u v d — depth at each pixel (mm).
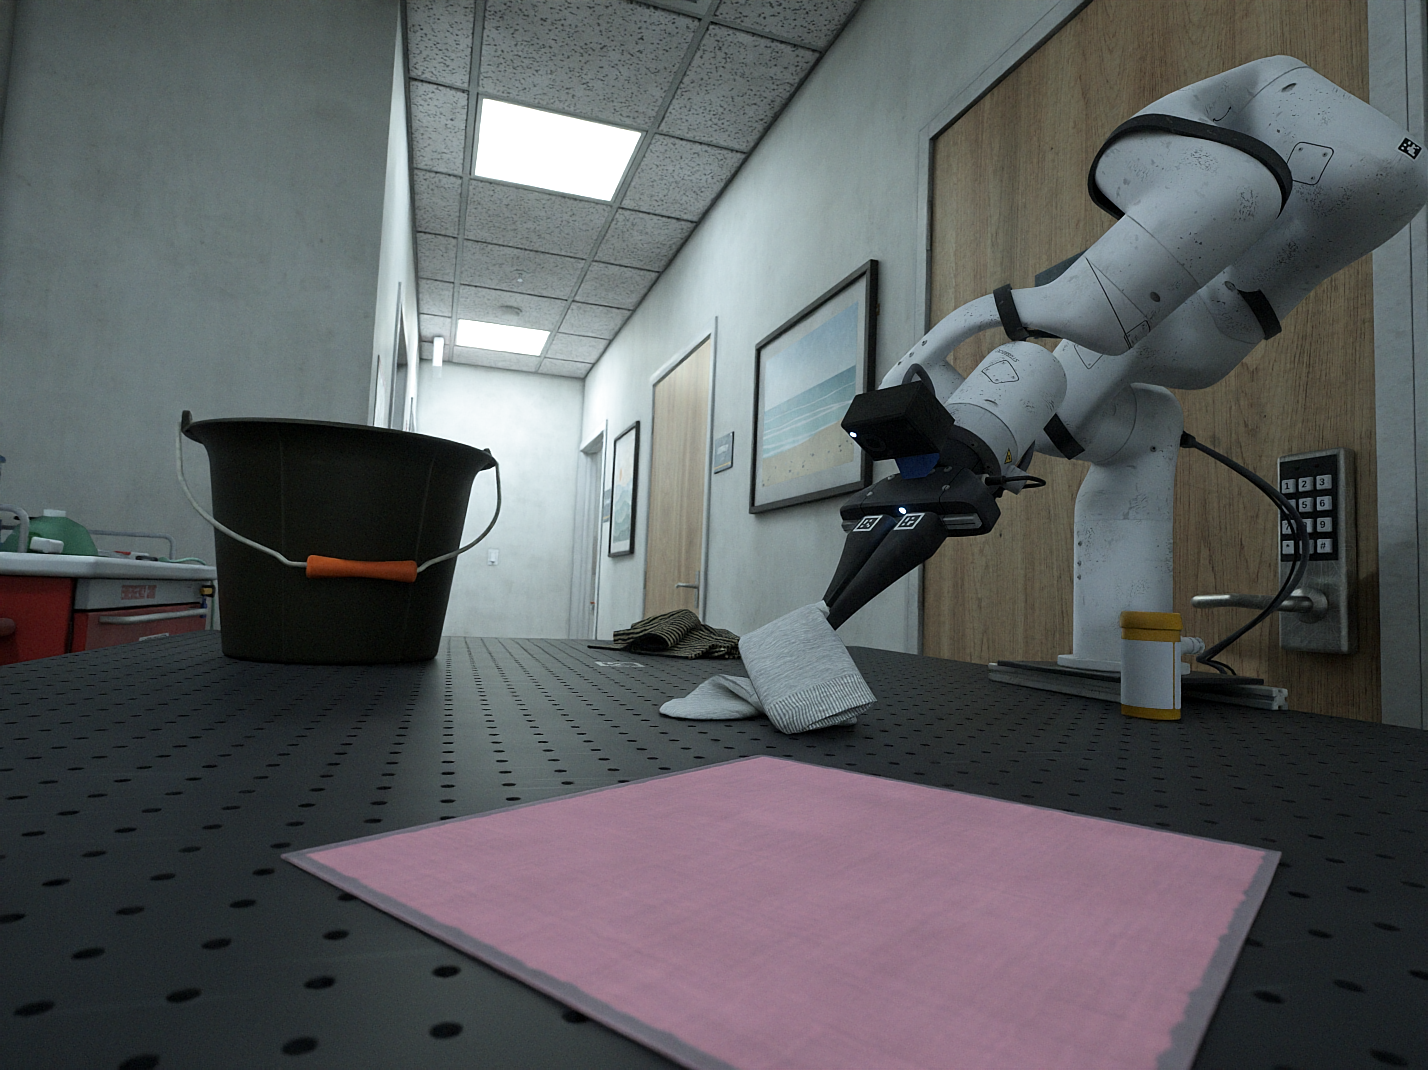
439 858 253
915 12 1982
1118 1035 164
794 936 205
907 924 216
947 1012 170
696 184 3268
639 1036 156
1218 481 1131
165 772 353
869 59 2193
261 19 2170
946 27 1849
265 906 213
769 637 548
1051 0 1521
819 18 2309
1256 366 1089
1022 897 240
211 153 2114
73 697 549
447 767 385
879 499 635
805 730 514
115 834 267
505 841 272
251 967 180
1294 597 966
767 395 2698
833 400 2238
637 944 197
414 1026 159
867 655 1340
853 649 1495
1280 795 401
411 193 3461
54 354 1980
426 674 780
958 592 1673
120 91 2057
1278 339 1063
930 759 456
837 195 2325
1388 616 909
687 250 3784
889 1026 163
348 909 214
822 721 517
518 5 2306
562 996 170
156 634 1447
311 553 813
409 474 853
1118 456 868
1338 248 678
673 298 3966
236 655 834
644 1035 156
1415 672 881
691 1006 168
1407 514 898
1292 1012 179
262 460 809
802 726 511
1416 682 879
